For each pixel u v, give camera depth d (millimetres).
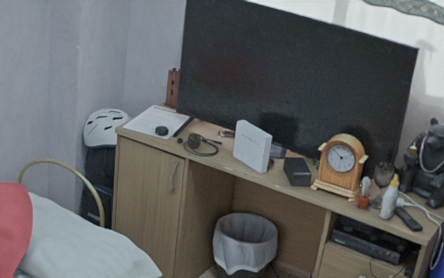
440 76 3164
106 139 3859
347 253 3248
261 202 3929
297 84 3243
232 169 3351
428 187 3250
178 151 3457
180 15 3790
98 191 3999
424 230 3073
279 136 3396
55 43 3772
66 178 4119
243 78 3363
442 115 3249
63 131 3990
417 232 3056
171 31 3857
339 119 3212
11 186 3146
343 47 3064
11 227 3003
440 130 3137
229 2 3237
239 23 3257
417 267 3100
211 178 3720
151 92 4080
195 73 3477
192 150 3457
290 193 3252
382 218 3119
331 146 3152
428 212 3189
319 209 3772
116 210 3813
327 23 3055
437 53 3123
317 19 3073
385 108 3084
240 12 3231
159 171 3576
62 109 3930
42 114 3953
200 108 3544
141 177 3645
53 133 4031
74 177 4087
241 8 3221
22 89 3752
